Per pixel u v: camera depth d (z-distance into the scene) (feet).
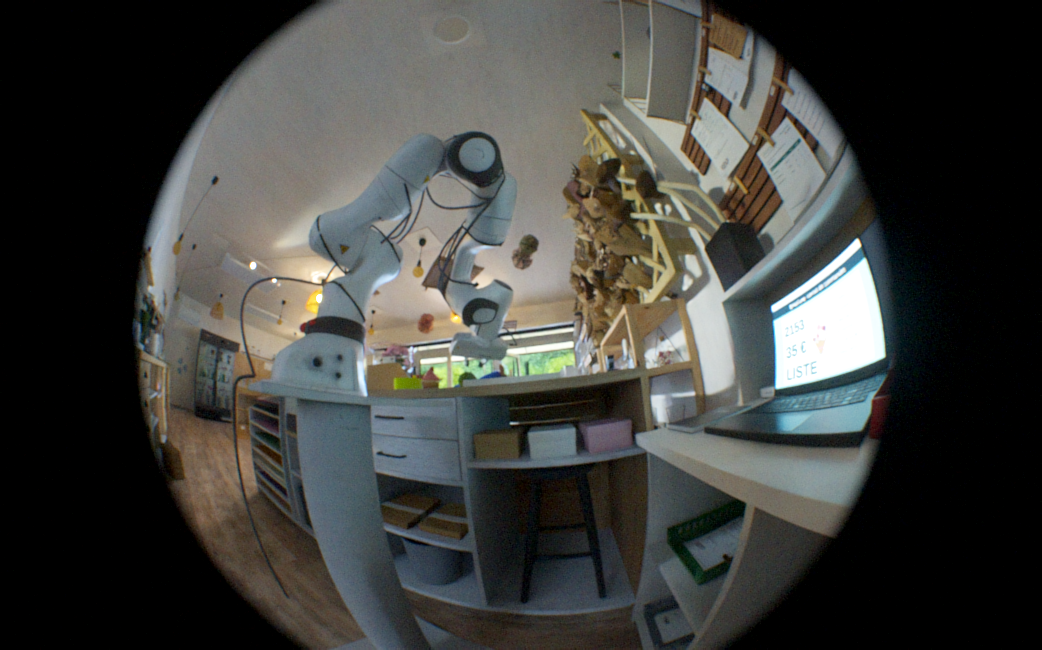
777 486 0.244
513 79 2.920
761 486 0.307
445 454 2.073
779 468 0.309
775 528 0.247
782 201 0.945
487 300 2.076
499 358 2.721
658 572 1.119
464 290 2.090
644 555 1.270
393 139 3.874
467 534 2.029
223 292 6.405
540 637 0.937
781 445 0.422
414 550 1.858
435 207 6.395
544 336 16.015
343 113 2.676
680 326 3.012
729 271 1.598
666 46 0.835
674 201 2.424
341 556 0.611
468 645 0.765
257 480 2.569
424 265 9.316
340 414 0.959
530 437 2.116
